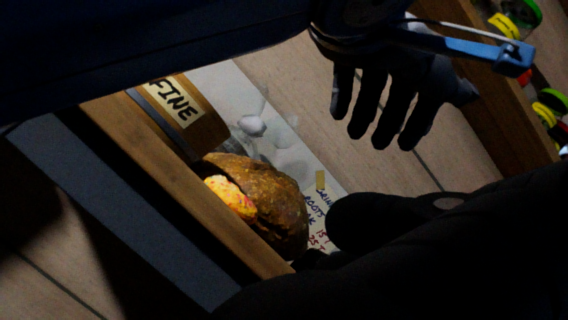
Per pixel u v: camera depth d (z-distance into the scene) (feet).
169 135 1.749
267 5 1.019
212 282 1.902
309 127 3.680
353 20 1.166
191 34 0.987
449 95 1.713
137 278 3.483
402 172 4.037
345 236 0.528
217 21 0.991
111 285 3.429
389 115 2.035
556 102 3.880
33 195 3.129
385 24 1.249
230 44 1.068
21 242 3.161
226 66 3.310
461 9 3.127
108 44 0.905
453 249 0.253
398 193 4.068
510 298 0.246
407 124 2.007
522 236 0.264
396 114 2.028
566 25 4.319
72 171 1.644
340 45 1.366
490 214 0.272
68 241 3.266
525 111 3.462
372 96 2.023
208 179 1.934
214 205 1.760
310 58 3.568
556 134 3.962
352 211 0.528
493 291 0.244
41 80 0.896
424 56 1.534
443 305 0.234
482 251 0.254
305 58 3.555
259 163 2.455
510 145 3.934
